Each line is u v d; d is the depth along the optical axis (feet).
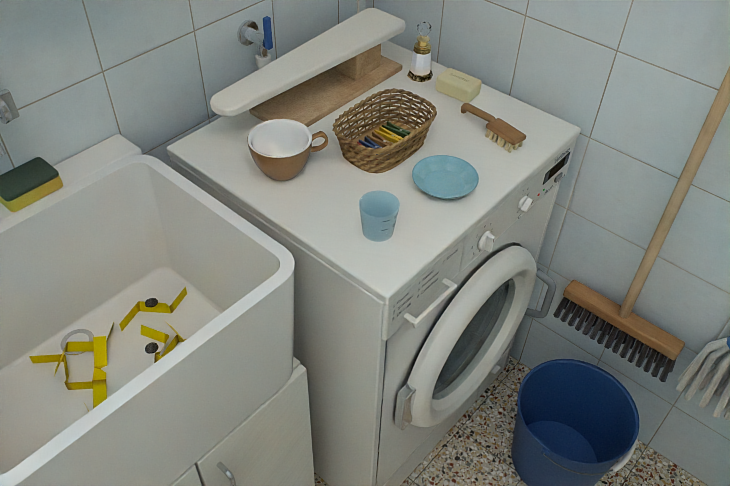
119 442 2.946
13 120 3.609
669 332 5.061
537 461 5.222
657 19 3.893
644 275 4.679
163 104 4.327
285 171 3.850
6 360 3.906
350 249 3.607
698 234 4.457
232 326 3.158
